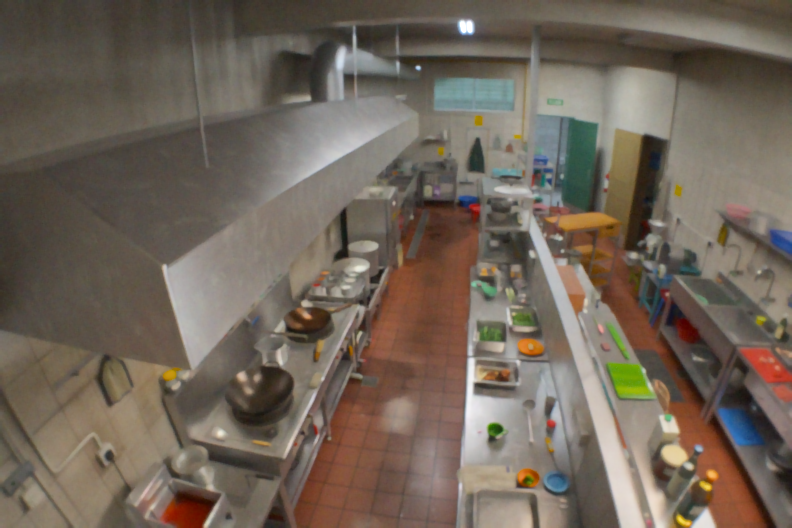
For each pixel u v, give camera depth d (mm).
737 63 3450
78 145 1409
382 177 8042
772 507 2122
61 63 1345
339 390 3921
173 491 1850
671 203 5246
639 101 6263
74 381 1571
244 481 2171
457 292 5690
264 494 2099
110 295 963
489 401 2537
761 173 3238
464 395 3827
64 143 1442
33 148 1293
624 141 6666
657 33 2286
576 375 2174
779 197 2984
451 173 9522
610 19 2281
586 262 5914
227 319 1188
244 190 1345
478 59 8315
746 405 3063
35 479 1314
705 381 3454
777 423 2247
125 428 1888
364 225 5349
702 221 4407
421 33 5256
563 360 2494
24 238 946
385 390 3916
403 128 4190
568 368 2357
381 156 3212
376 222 5304
